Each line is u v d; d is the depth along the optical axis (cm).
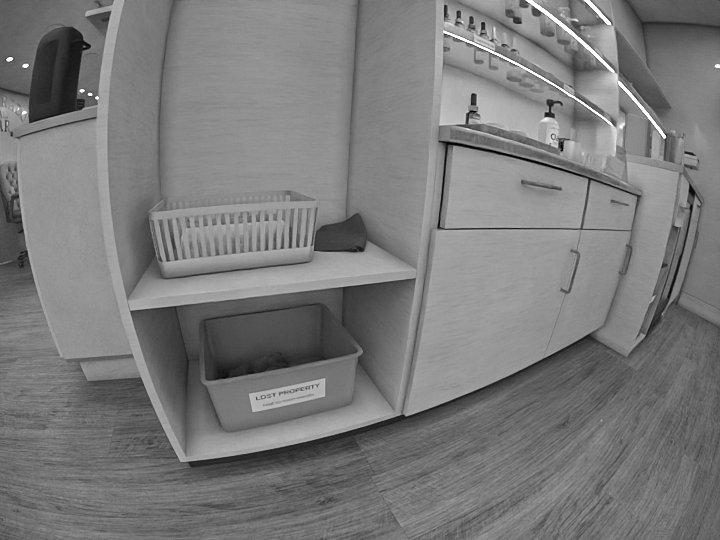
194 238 46.2
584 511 45.5
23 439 43.5
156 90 51.4
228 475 58.4
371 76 64.8
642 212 94.0
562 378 96.2
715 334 114.1
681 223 89.8
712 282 130.4
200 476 56.3
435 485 60.0
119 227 36.6
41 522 26.0
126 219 39.8
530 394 89.5
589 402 82.2
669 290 129.8
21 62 151.5
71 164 54.9
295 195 67.1
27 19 88.1
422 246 56.6
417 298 60.7
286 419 66.0
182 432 55.3
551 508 49.1
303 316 87.2
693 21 75.0
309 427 65.4
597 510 44.5
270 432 62.6
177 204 60.5
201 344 64.6
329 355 85.6
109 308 72.6
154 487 49.7
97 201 62.1
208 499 51.0
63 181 55.2
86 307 68.9
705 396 68.5
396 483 60.9
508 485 57.8
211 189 70.6
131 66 33.0
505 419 79.7
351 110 77.3
